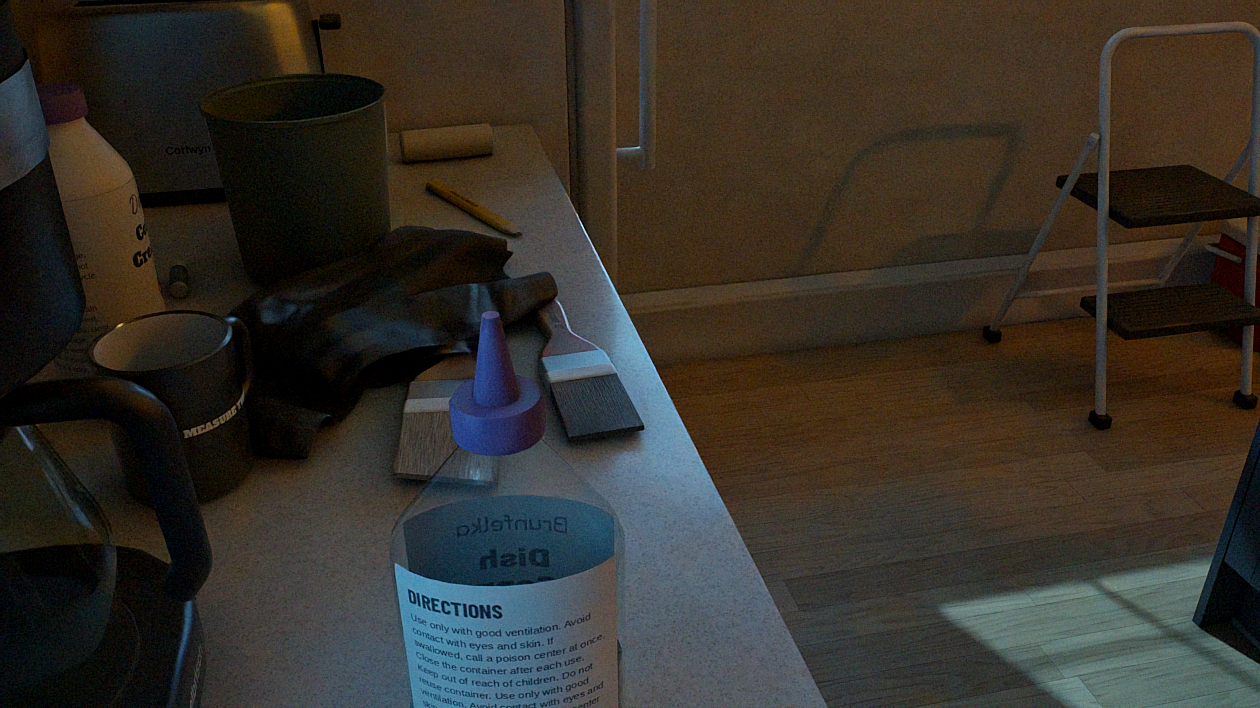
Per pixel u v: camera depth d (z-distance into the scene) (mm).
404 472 654
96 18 987
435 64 1278
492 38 1279
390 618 556
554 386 737
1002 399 2503
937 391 2535
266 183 848
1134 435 2367
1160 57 2570
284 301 812
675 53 2295
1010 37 2456
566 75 1325
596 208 1413
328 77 947
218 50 1019
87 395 401
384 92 891
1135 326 2307
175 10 1001
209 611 561
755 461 2281
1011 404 2483
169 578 450
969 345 2736
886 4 2350
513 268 944
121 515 633
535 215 1055
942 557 2003
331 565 593
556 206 1076
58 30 986
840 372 2615
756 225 2538
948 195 2619
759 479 2223
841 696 1704
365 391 758
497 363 345
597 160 1382
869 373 2611
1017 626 1842
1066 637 1819
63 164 653
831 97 2425
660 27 2261
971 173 2604
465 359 768
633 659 530
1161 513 2120
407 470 655
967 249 2708
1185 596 1908
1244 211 2305
